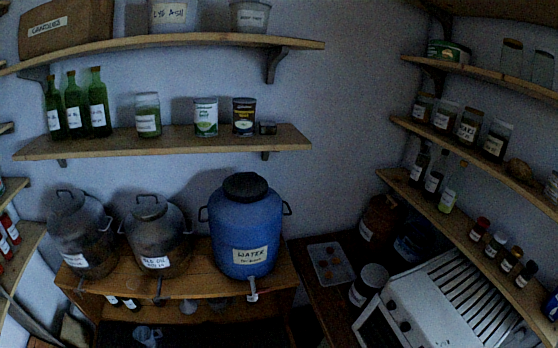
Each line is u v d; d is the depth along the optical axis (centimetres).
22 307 42.8
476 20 57.2
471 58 64.9
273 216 70.0
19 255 47.0
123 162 74.7
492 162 52.1
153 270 67.3
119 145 54.7
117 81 62.2
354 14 73.3
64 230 50.7
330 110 88.7
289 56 75.3
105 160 72.0
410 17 78.3
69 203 55.2
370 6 72.9
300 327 139.1
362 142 99.9
